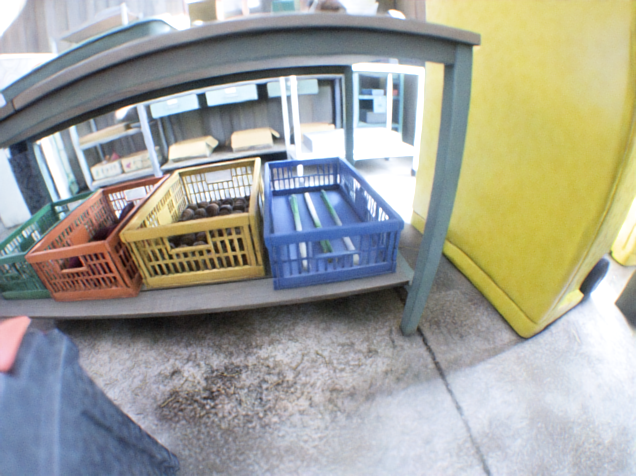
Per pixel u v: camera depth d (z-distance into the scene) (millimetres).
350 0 1836
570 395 423
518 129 546
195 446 482
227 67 656
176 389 616
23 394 144
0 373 131
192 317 849
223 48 296
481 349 637
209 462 451
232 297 649
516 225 626
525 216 588
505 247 681
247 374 662
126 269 630
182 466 436
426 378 598
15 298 626
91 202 873
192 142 2277
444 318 759
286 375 656
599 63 250
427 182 1055
